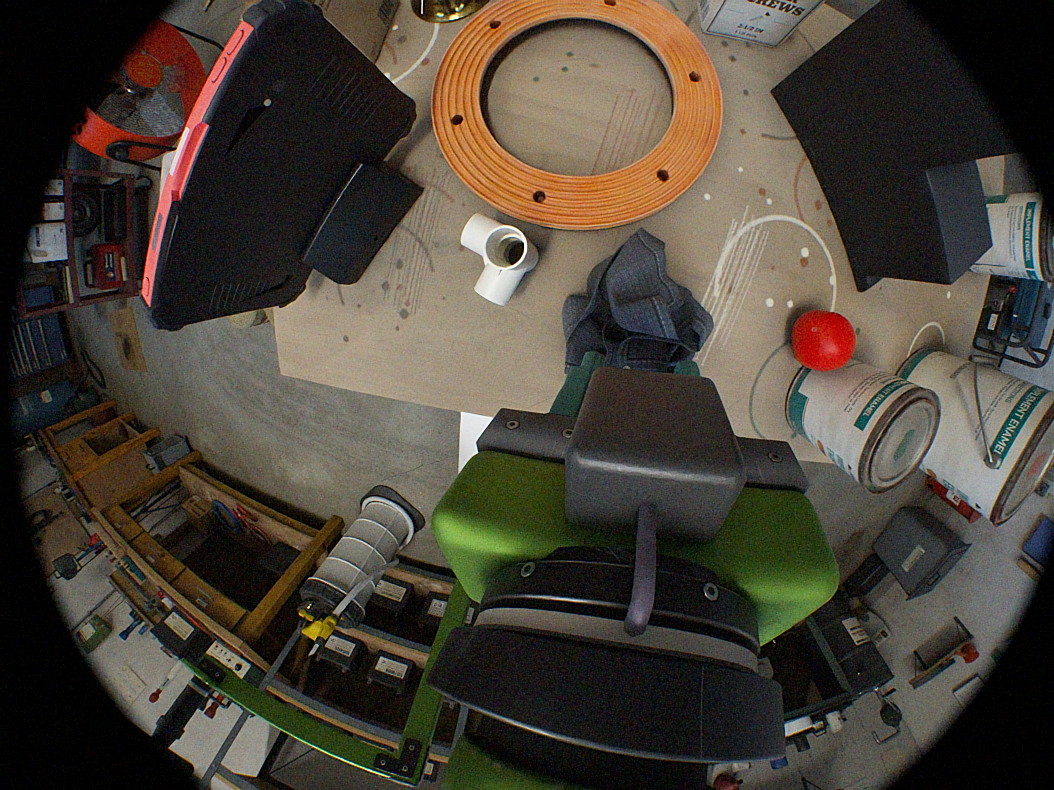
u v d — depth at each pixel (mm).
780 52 149
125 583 714
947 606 763
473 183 215
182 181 80
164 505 1436
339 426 1237
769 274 236
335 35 81
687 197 221
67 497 791
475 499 65
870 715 743
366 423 1214
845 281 225
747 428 294
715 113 175
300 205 166
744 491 61
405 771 156
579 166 220
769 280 238
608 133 207
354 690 996
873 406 168
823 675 946
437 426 1184
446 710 1038
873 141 116
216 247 125
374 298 275
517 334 278
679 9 148
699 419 53
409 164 226
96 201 763
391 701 1007
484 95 200
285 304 235
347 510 1450
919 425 151
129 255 803
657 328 203
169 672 537
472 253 254
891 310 226
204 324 1113
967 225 93
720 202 219
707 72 160
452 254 256
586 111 201
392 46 178
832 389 215
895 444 159
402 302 275
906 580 966
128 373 1360
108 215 683
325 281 271
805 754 691
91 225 790
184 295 123
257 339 1115
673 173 199
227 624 694
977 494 127
